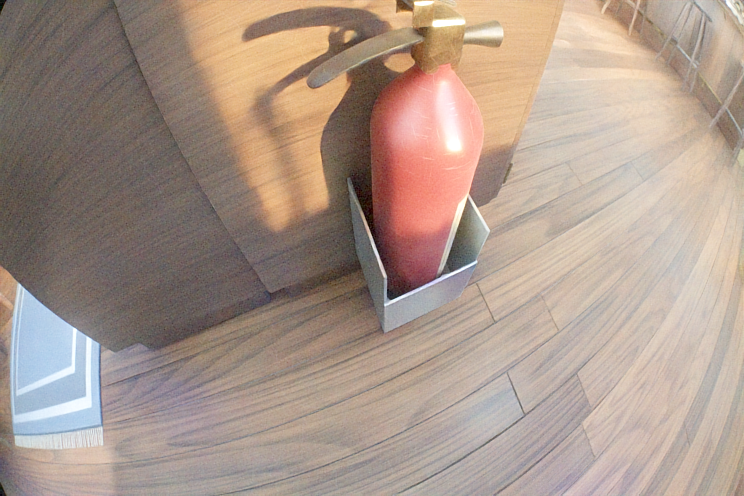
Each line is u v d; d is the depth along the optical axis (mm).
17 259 162
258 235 369
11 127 85
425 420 469
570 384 471
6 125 76
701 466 286
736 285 512
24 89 82
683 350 460
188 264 357
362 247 400
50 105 119
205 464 412
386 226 311
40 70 90
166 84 183
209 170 265
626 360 477
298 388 489
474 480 410
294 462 429
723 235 627
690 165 810
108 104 165
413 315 426
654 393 429
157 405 452
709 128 1080
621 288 557
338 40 228
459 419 460
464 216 369
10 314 477
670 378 436
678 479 306
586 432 423
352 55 178
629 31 1551
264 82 228
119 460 380
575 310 541
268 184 316
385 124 227
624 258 595
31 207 152
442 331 535
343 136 312
